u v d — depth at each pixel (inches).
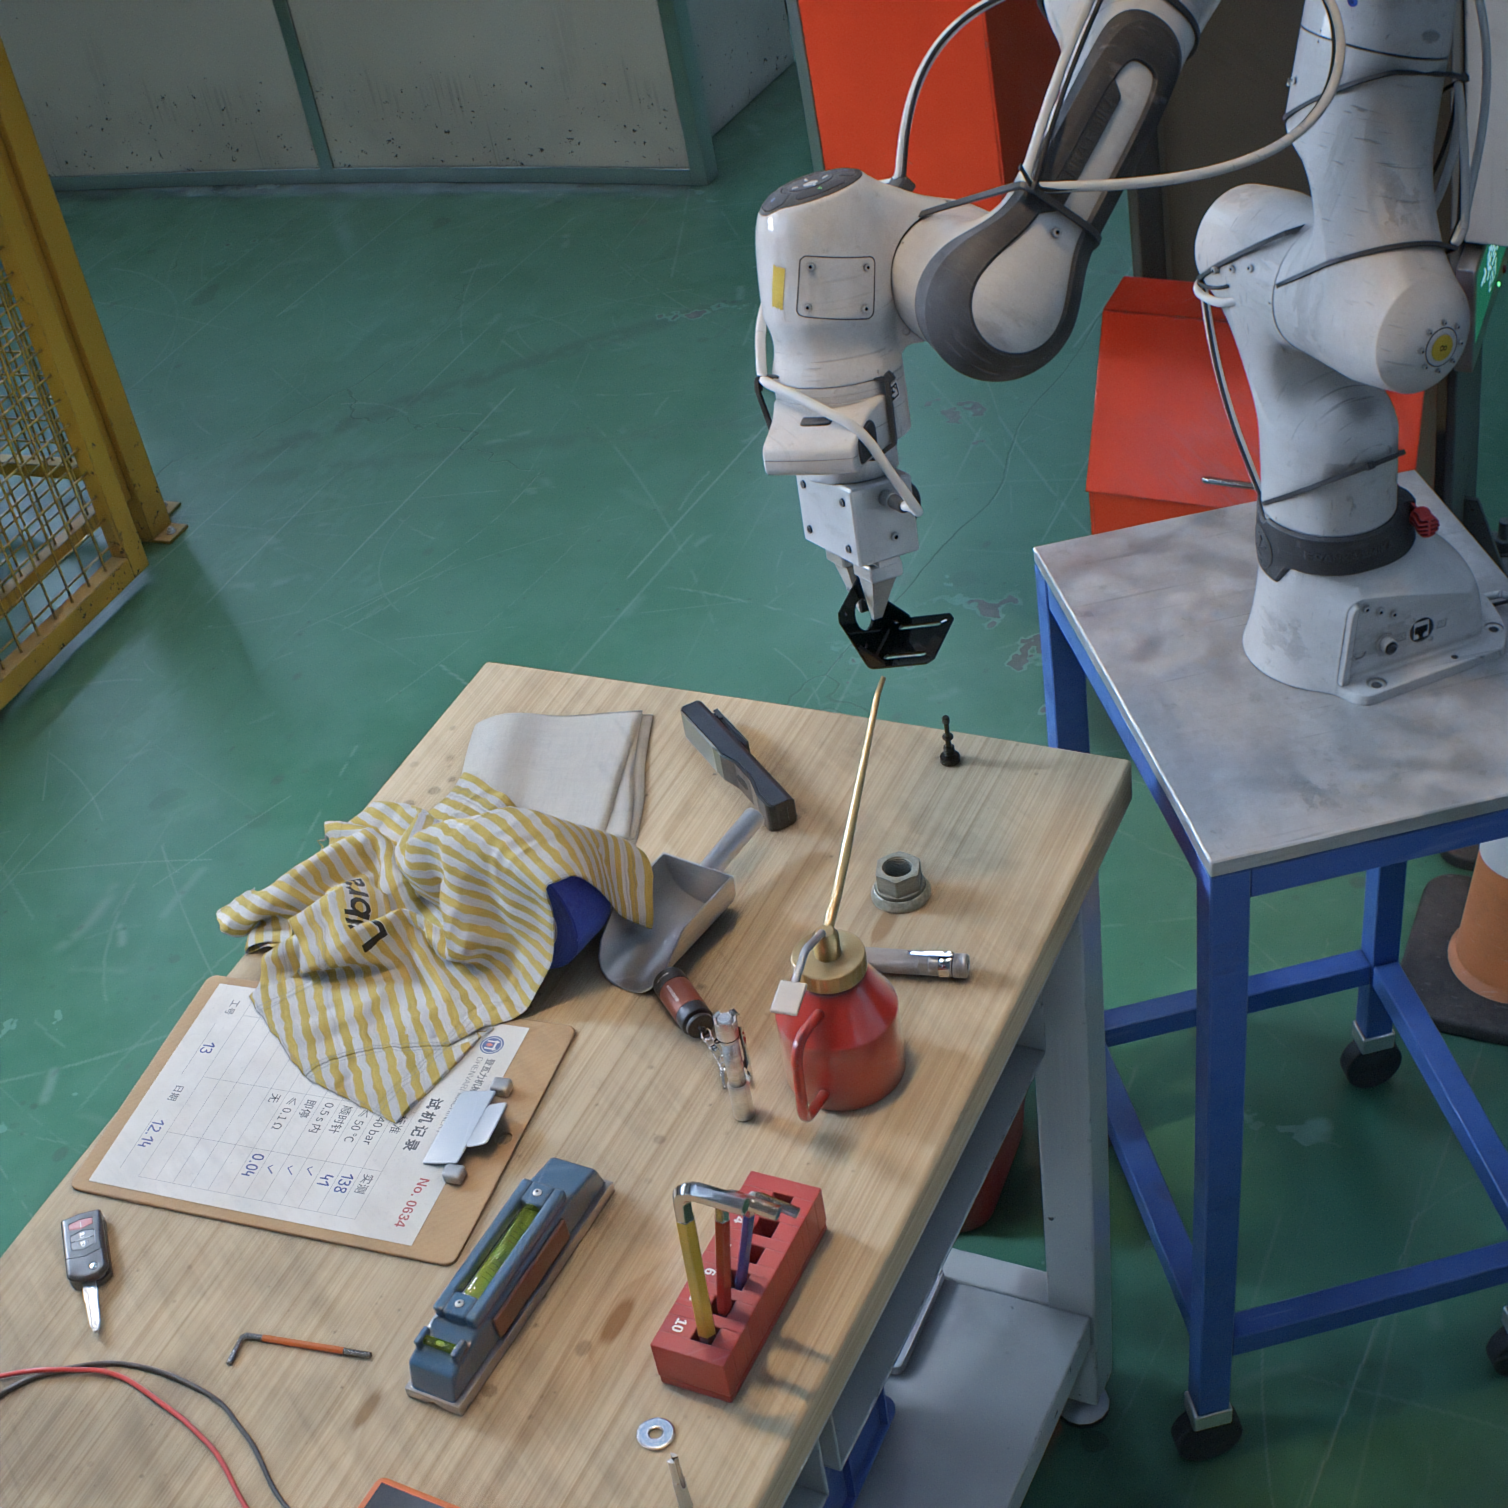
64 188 218.37
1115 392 104.52
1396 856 62.57
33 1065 116.04
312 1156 60.23
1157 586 72.11
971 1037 58.42
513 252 180.10
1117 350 103.94
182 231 201.13
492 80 185.02
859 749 68.37
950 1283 83.27
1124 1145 85.85
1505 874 92.37
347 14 186.62
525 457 152.75
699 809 67.84
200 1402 54.88
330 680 136.88
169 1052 64.66
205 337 180.73
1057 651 76.92
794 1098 58.19
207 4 192.68
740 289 165.98
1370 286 55.38
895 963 60.29
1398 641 65.36
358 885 66.49
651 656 131.34
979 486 138.02
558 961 63.10
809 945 53.97
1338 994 99.94
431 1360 52.78
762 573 135.52
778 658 128.50
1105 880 108.92
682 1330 51.40
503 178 192.26
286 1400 54.37
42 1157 110.66
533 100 184.64
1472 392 110.08
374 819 70.28
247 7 190.93
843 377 53.46
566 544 142.85
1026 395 145.45
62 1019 118.30
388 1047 62.55
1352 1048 94.26
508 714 72.45
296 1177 59.77
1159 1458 84.32
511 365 164.04
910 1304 63.61
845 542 56.34
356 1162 59.71
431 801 71.04
